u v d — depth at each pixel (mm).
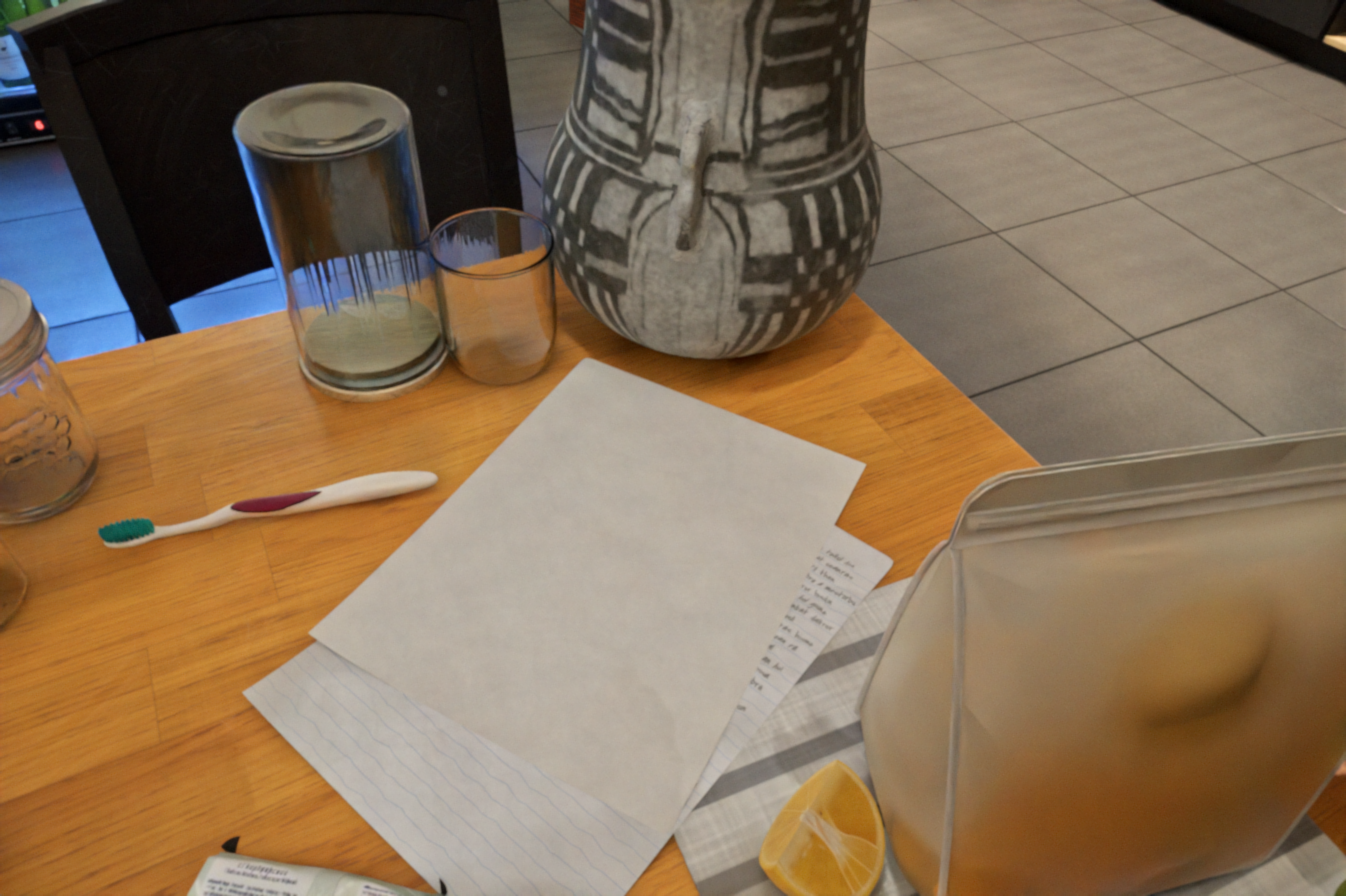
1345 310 2086
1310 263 2222
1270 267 2200
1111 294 2087
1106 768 323
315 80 990
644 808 432
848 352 688
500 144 1050
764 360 677
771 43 499
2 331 472
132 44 886
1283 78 3028
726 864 416
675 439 612
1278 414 1817
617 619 508
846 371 672
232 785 434
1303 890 420
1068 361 1906
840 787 412
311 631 485
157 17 886
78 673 471
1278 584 305
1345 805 453
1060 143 2615
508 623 504
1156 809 337
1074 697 307
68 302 1889
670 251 558
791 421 631
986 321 1992
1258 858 417
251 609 504
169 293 1005
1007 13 3338
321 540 540
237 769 439
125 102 903
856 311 726
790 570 537
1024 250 2203
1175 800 335
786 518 566
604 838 423
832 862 392
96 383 626
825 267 584
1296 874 425
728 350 617
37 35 821
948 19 3267
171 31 900
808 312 604
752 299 576
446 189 1089
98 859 407
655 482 583
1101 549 292
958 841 354
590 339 685
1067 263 2171
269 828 421
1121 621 298
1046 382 1854
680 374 661
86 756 441
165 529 535
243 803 428
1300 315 2063
